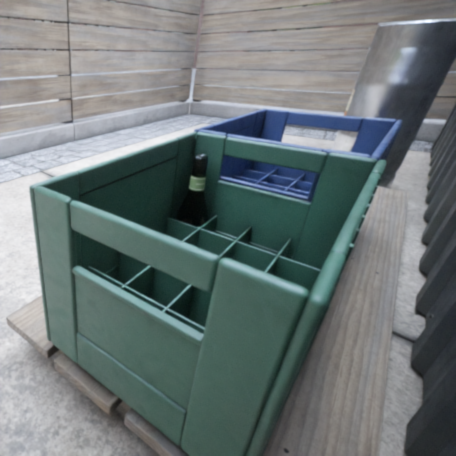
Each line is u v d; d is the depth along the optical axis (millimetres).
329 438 378
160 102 2590
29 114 1728
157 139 2076
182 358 303
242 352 248
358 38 2050
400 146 1187
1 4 1435
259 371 244
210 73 2716
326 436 380
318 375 451
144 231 274
